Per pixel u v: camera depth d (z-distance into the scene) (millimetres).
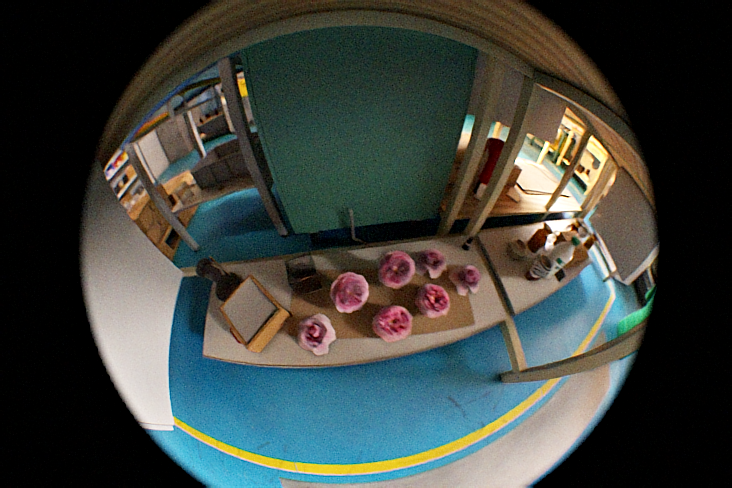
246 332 372
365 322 457
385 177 536
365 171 509
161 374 159
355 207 615
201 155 748
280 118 337
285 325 444
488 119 342
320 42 209
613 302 437
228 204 983
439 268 536
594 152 916
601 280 579
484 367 466
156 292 244
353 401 429
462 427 341
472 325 440
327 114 357
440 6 72
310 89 298
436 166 523
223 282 494
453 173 735
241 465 182
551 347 446
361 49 237
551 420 220
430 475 226
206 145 2120
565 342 436
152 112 179
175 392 288
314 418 384
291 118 344
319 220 634
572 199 873
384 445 329
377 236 812
